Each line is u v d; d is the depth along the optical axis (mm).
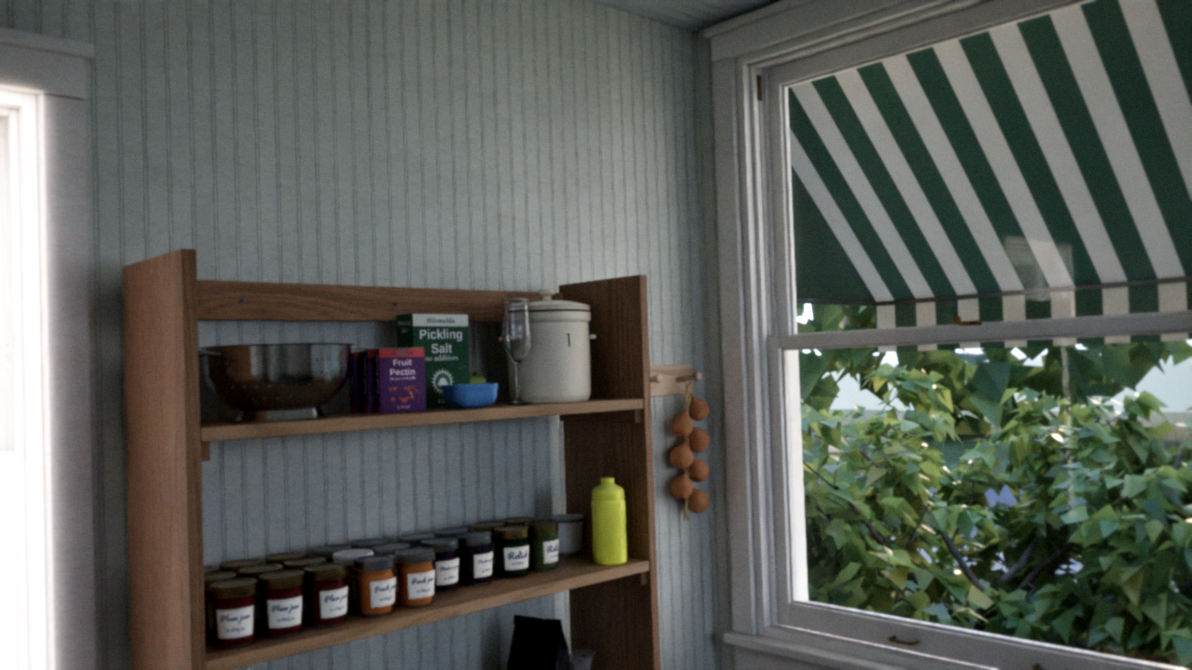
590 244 2442
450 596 1838
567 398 2048
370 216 2024
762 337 2607
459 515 2142
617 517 2082
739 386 2606
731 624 2656
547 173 2356
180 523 1476
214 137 1809
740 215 2619
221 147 1818
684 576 2625
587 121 2453
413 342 1925
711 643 2687
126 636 1670
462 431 2157
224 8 1833
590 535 2252
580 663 2129
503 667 2206
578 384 2062
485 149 2233
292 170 1911
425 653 2069
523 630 2082
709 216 2702
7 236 1649
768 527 2597
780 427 2589
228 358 1587
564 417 2288
